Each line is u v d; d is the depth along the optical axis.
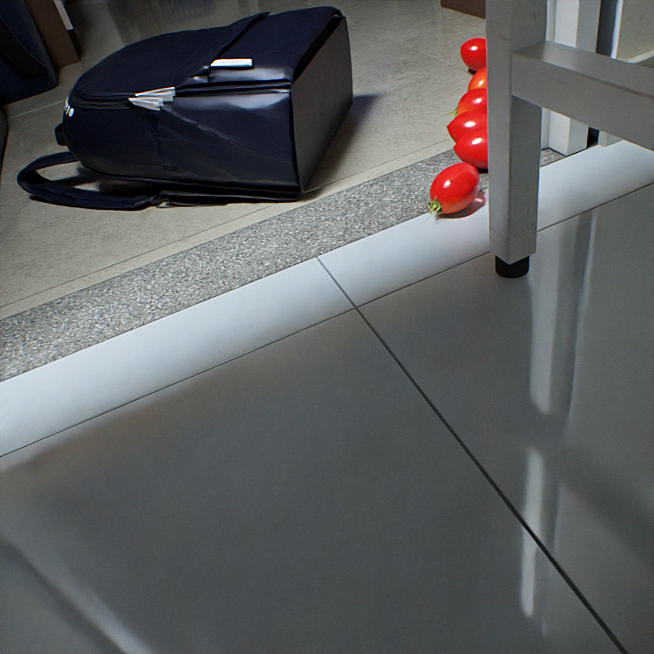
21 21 1.337
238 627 0.377
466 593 0.366
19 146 1.163
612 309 0.525
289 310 0.611
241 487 0.458
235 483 0.462
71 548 0.446
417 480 0.433
